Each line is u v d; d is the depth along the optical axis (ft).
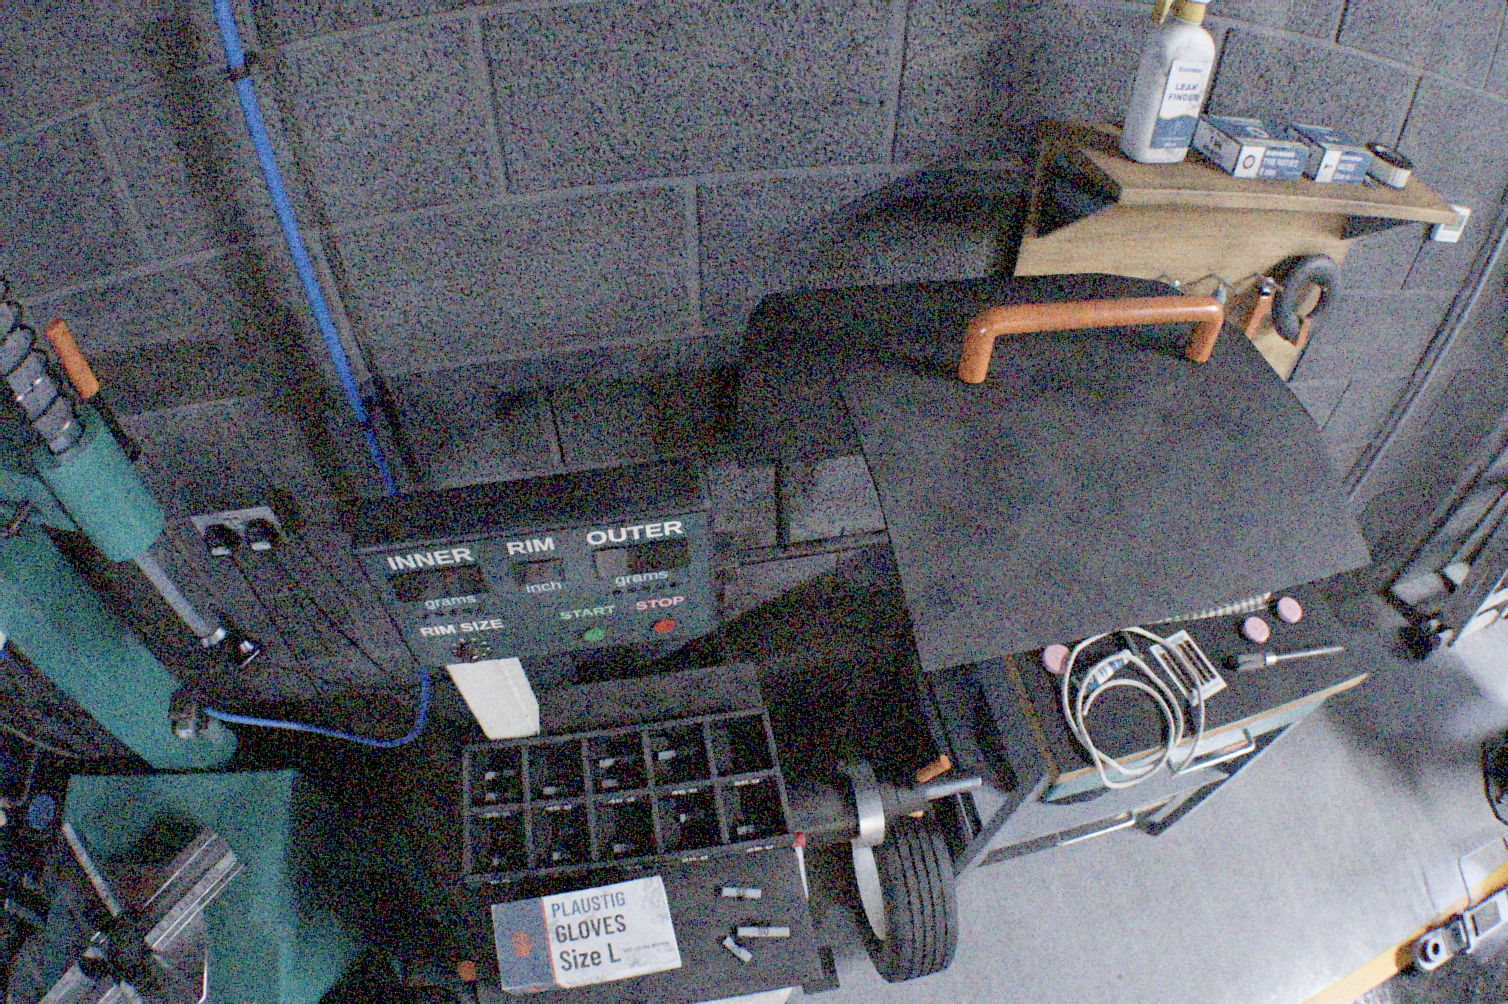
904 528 1.539
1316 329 3.813
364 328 3.181
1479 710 6.472
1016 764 4.112
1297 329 3.789
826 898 5.847
